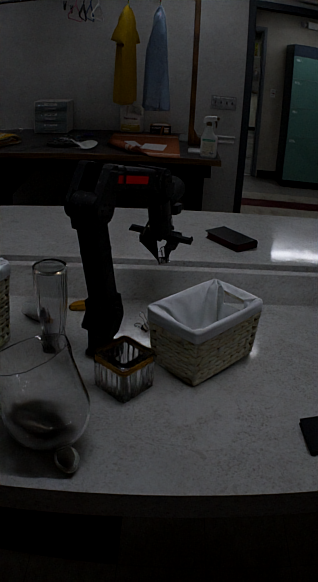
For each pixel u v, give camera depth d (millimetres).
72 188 935
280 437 902
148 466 827
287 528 1620
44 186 4060
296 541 1563
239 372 1091
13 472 790
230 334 1058
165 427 920
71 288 1372
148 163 2937
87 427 909
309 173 6019
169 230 1227
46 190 4076
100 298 1048
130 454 851
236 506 784
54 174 4009
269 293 1388
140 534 1594
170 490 779
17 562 1435
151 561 1491
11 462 811
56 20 3405
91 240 959
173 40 3465
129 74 3011
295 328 1276
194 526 1635
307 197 5764
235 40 3438
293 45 5340
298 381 1066
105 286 1029
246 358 1142
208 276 1384
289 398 1011
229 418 950
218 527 1632
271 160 6449
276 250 1779
